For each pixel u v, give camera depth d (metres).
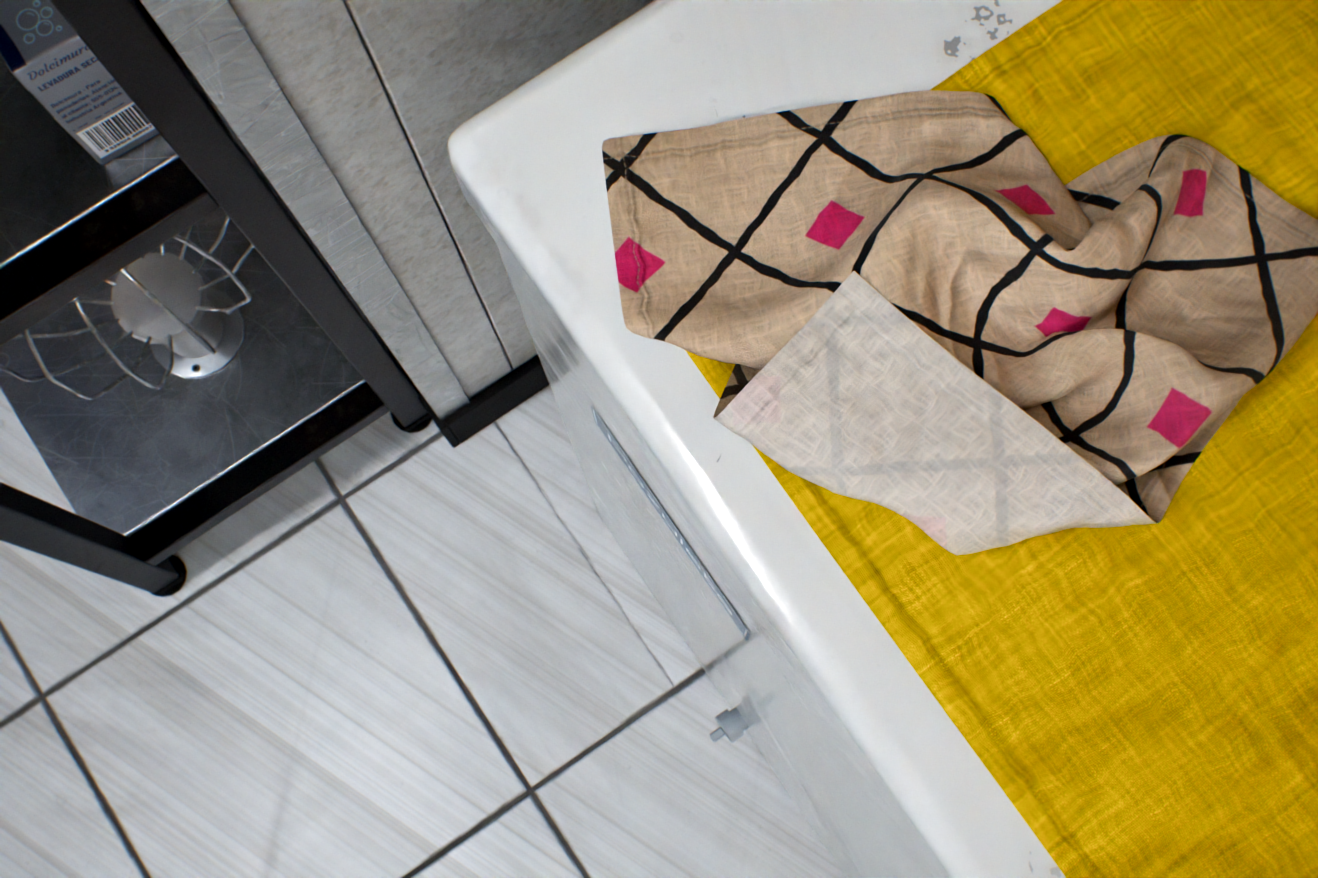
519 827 1.415
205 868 1.412
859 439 0.559
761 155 0.604
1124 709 0.556
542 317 0.711
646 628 1.452
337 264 0.993
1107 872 0.544
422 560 1.470
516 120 0.610
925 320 0.568
